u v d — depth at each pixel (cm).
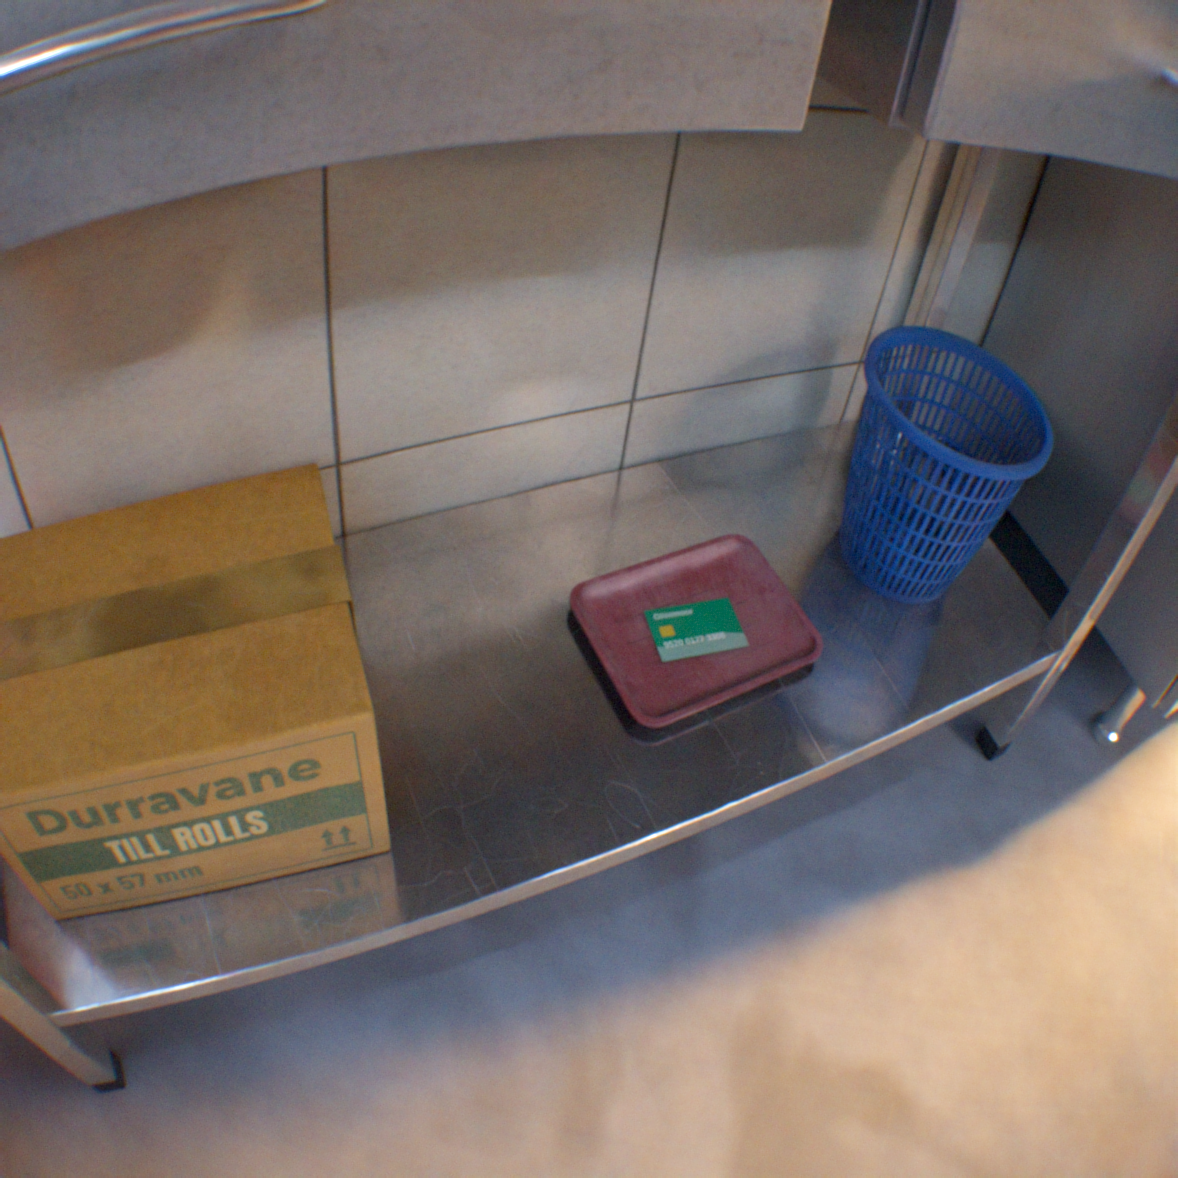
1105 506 97.6
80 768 48.8
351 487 85.0
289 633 57.7
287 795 57.6
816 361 101.5
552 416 90.6
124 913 59.7
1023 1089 76.9
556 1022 78.5
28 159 19.4
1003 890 92.1
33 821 49.3
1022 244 99.9
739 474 99.6
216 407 72.0
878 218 89.8
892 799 98.3
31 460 65.3
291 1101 69.3
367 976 78.4
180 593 58.3
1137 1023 81.7
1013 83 32.8
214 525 62.5
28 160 19.4
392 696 76.2
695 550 89.5
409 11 22.3
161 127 21.1
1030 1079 77.7
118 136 20.6
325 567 61.6
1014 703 96.9
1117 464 94.5
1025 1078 77.7
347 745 56.3
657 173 75.6
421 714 75.6
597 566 88.5
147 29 16.1
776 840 93.5
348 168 63.1
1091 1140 72.7
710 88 28.2
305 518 64.1
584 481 95.5
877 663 85.6
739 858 91.7
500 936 83.1
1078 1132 73.4
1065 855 95.6
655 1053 77.7
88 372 63.3
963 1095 76.6
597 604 85.0
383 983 78.3
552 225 75.0
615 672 79.1
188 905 61.4
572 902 86.4
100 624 55.6
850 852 93.5
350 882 65.3
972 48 30.8
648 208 77.9
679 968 83.4
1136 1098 75.6
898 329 86.0
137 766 49.8
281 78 22.0
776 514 96.5
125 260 58.9
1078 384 97.5
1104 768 104.2
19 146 18.9
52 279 56.3
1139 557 94.0
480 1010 78.2
